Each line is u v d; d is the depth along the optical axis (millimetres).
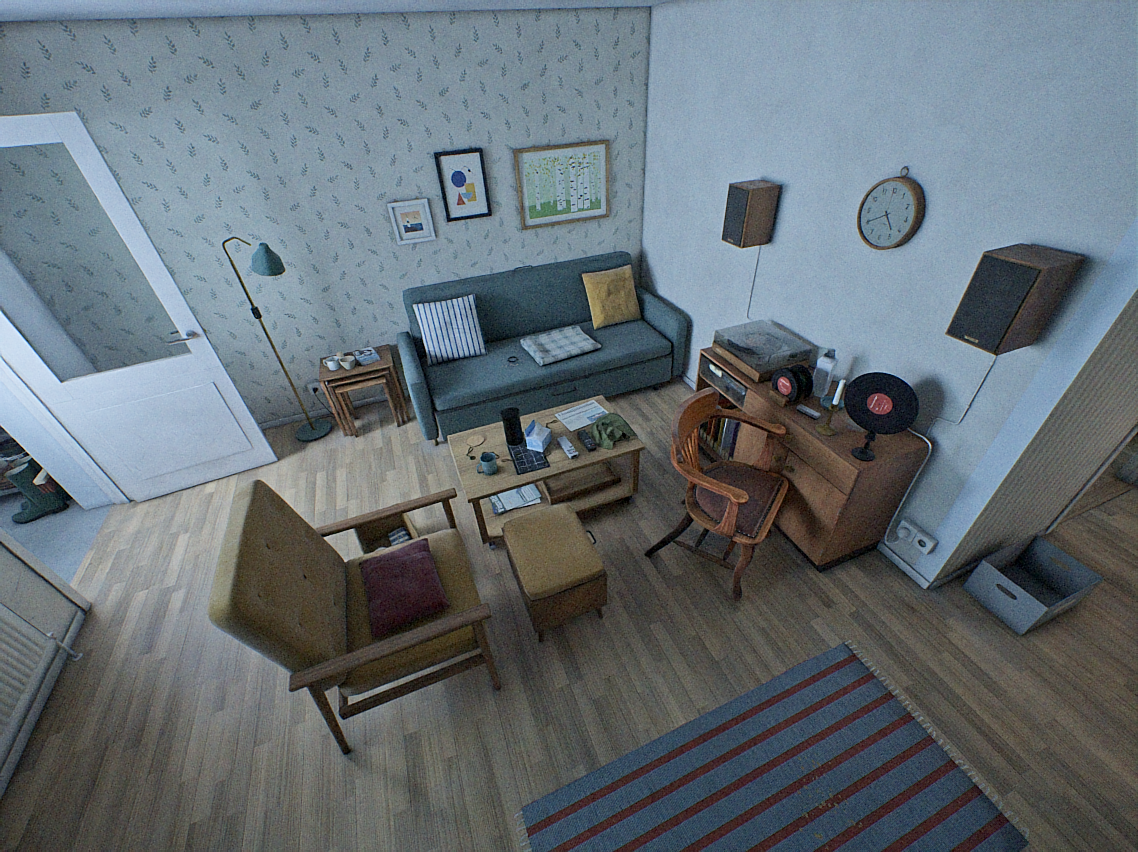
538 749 1887
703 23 2734
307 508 3006
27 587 2203
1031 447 1818
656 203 3682
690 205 3296
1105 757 1781
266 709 2055
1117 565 2420
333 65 2707
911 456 2098
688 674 2090
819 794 1728
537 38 2989
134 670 2220
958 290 1869
